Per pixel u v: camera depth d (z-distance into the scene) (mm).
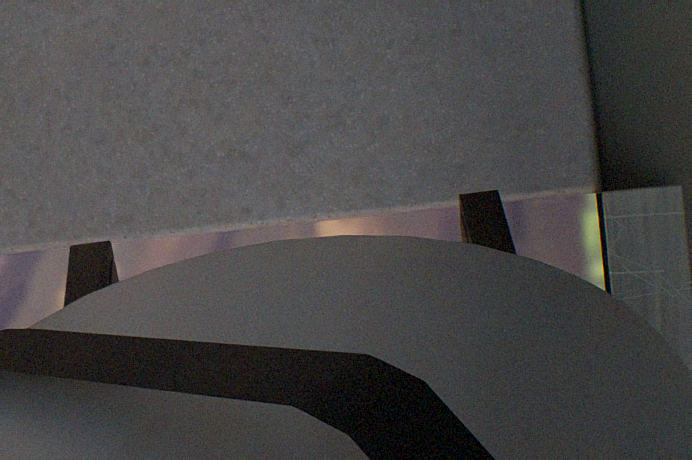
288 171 427
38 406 140
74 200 445
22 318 453
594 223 405
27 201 449
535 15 407
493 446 121
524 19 408
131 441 129
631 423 128
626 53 432
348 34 423
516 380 128
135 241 443
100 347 133
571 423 125
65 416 136
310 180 425
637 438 126
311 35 426
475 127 412
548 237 409
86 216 444
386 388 104
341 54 423
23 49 450
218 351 120
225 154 432
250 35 431
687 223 393
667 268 393
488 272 142
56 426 136
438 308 136
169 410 131
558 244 408
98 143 443
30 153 449
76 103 445
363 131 421
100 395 136
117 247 445
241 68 431
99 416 134
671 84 428
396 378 105
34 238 448
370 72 421
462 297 138
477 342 132
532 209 410
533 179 407
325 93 424
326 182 424
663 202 394
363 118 421
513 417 124
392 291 138
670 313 393
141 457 127
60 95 447
